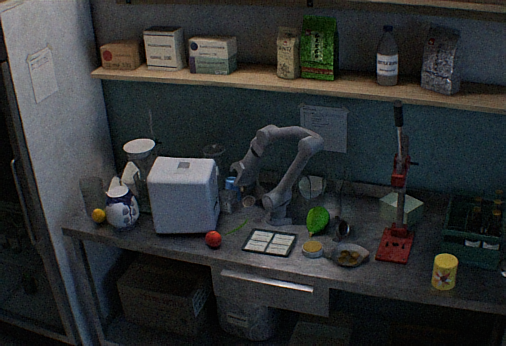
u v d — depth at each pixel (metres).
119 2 2.613
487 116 2.302
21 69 2.302
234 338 2.880
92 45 2.735
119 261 3.202
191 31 2.580
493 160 2.378
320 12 2.346
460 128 2.367
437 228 2.401
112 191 2.469
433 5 1.946
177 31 2.454
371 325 2.901
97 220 2.540
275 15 2.416
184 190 2.339
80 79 2.688
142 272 2.945
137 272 2.946
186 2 2.504
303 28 2.279
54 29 2.458
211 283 3.037
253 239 2.402
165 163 2.426
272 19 2.429
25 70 2.326
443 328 2.632
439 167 2.480
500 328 2.749
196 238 2.438
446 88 2.130
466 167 2.436
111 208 2.432
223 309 2.813
